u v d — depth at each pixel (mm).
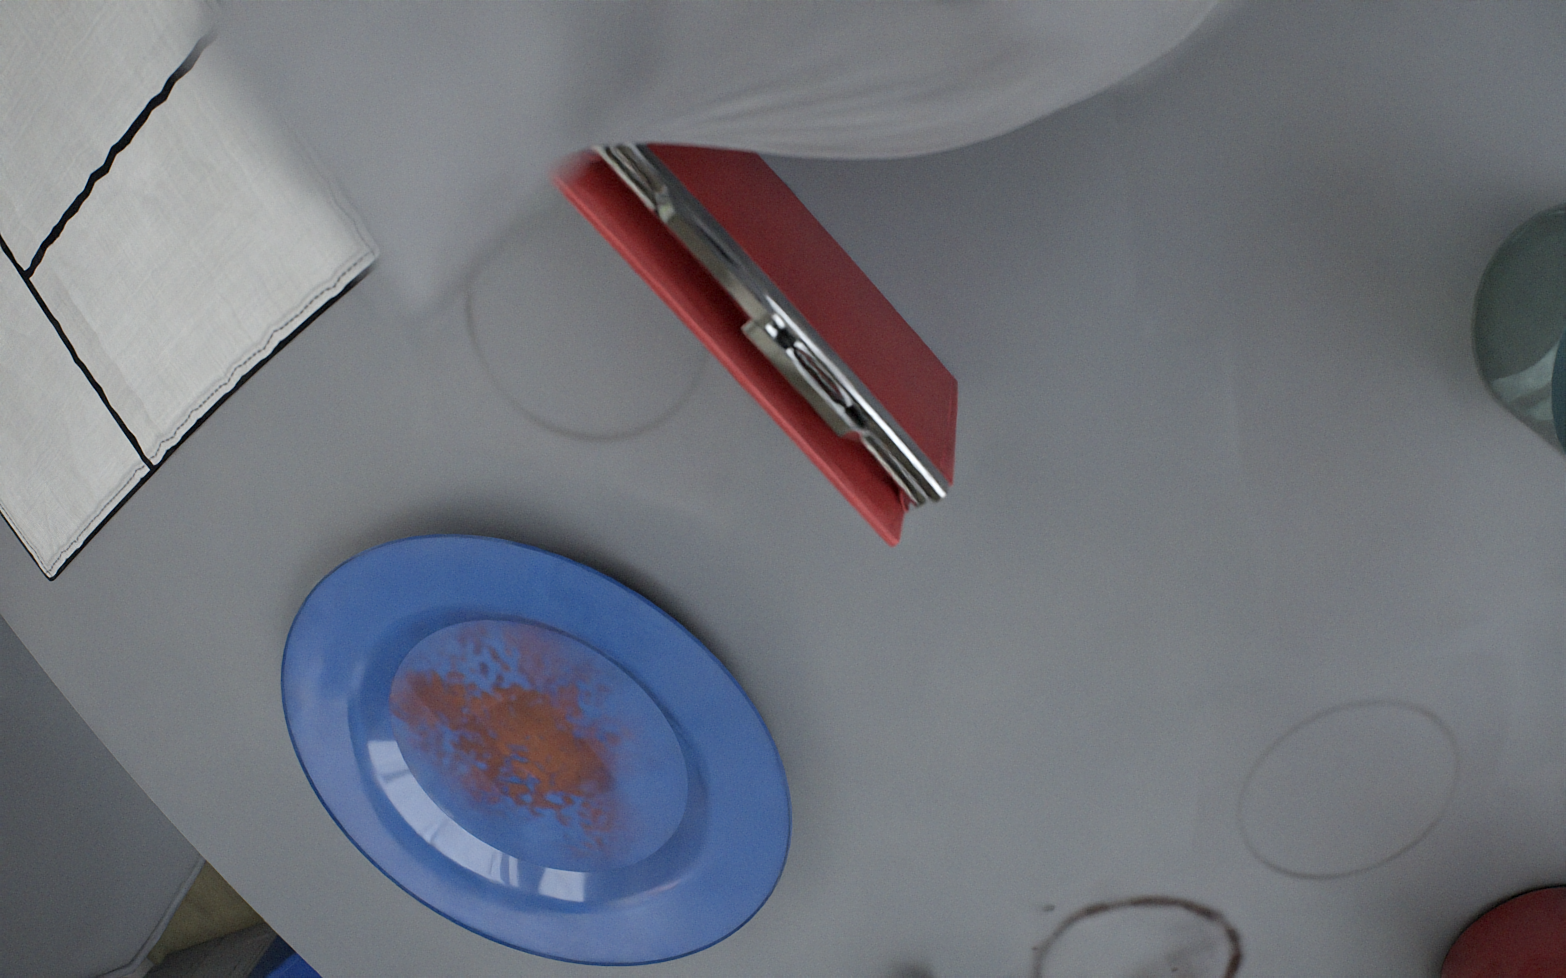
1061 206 248
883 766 336
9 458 357
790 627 318
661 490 305
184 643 379
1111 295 256
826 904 370
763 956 391
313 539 340
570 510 314
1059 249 253
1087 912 350
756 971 396
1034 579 295
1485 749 291
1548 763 289
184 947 1856
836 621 314
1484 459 252
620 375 291
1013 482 284
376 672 346
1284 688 296
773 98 93
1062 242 252
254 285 299
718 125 114
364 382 308
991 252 257
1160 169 239
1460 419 249
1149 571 288
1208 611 289
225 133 278
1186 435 268
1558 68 204
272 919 457
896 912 366
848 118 112
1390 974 342
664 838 362
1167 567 286
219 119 276
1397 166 225
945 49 81
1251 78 225
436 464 316
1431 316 239
